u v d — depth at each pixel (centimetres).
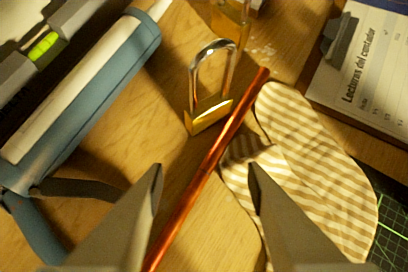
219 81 34.8
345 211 28.5
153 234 27.7
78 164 30.2
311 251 9.7
